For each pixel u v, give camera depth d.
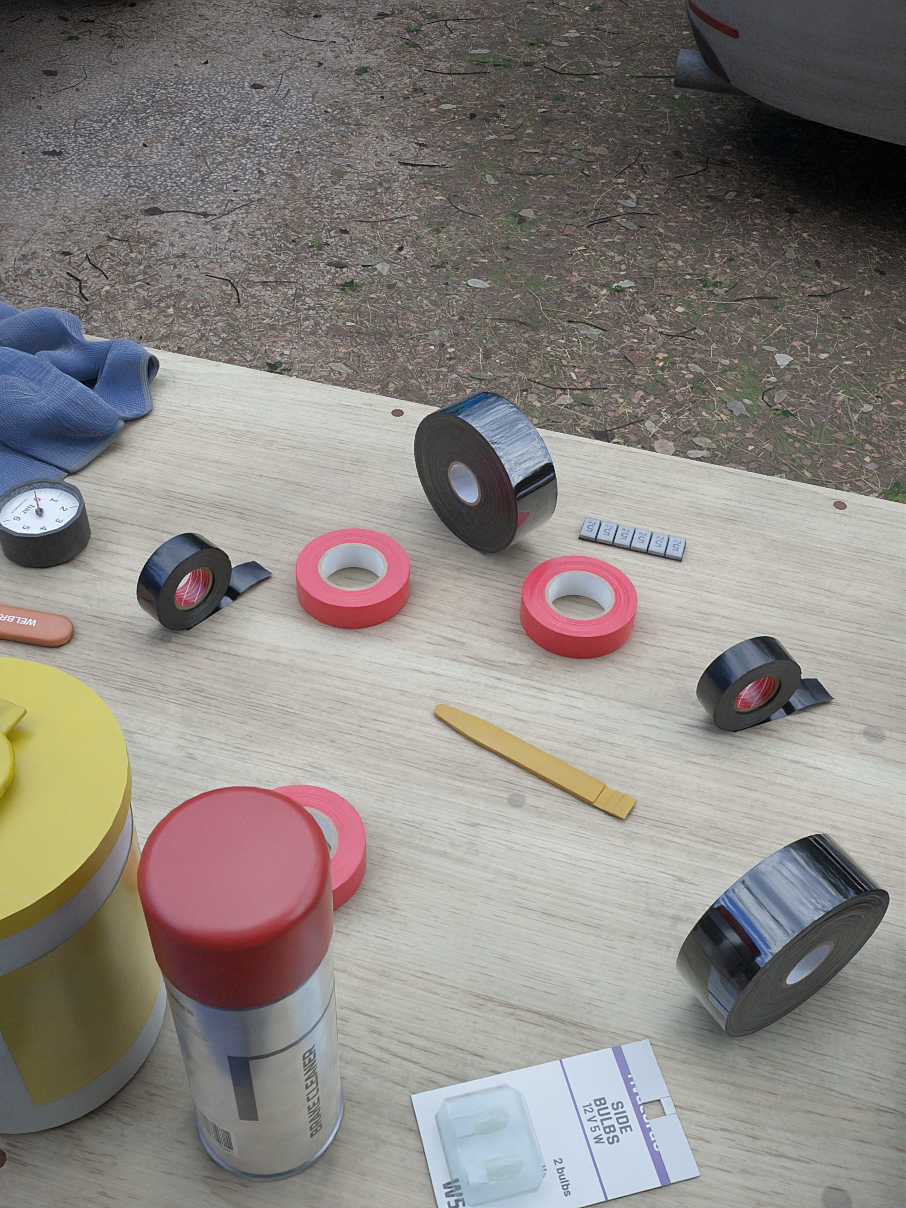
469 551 0.848
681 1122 0.587
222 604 0.805
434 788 0.713
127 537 0.846
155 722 0.738
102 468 0.894
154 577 0.752
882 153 3.066
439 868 0.677
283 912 0.429
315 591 0.790
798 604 0.824
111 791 0.487
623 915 0.661
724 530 0.871
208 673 0.766
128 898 0.520
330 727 0.740
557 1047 0.610
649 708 0.759
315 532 0.855
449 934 0.650
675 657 0.788
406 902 0.662
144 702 0.748
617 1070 0.601
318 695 0.757
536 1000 0.626
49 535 0.805
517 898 0.666
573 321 2.513
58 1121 0.569
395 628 0.797
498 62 3.350
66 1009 0.512
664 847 0.691
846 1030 0.621
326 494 0.883
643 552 0.852
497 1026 0.616
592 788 0.712
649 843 0.692
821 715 0.760
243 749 0.727
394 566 0.808
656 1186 0.565
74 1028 0.525
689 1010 0.625
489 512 0.814
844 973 0.642
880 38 2.409
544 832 0.695
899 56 2.421
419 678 0.769
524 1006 0.624
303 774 0.716
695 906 0.666
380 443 0.924
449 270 2.633
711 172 2.969
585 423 2.290
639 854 0.687
